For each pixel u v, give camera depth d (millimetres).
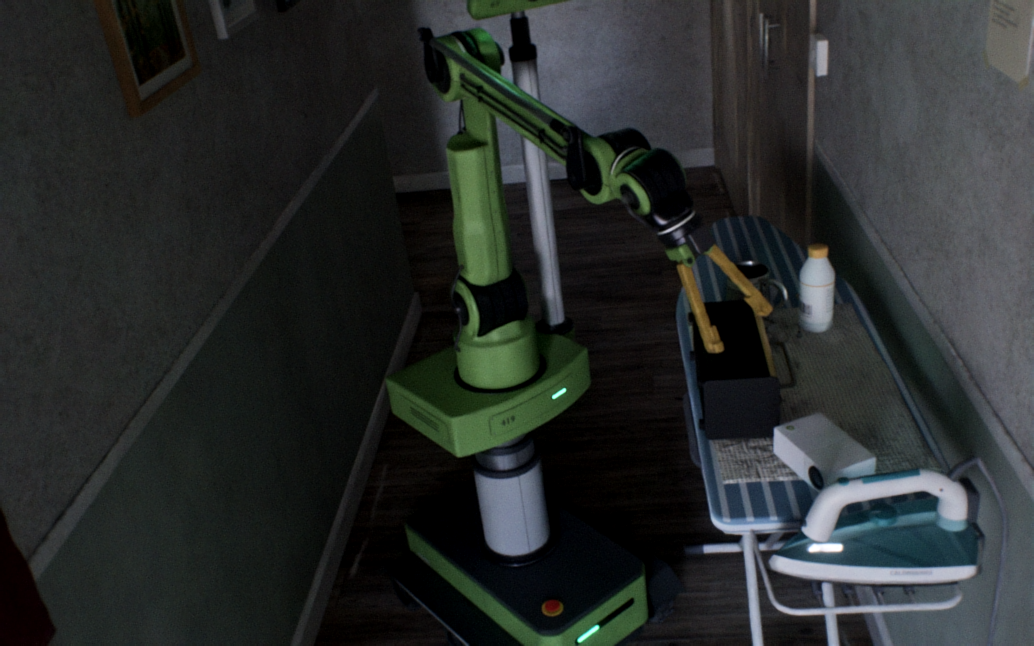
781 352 1849
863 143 2110
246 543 2167
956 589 1304
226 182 2206
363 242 3326
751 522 1448
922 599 1914
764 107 3568
